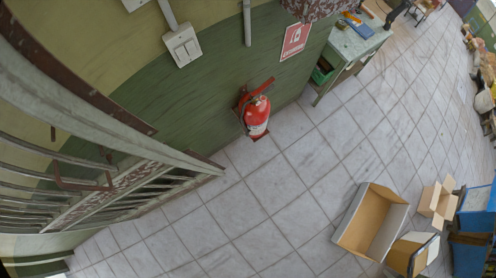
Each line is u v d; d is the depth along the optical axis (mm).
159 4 282
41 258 543
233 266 1338
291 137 1643
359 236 1374
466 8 2318
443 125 1661
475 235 626
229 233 1426
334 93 1757
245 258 1361
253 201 1501
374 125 1667
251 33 571
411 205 1417
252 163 1586
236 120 1231
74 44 210
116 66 346
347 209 1459
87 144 456
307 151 1608
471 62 2202
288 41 740
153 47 384
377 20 1094
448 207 1062
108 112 252
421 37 2131
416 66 1911
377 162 1565
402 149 1592
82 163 265
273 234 1421
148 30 332
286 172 1563
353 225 1409
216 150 1553
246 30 520
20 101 69
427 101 1756
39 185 327
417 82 1832
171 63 474
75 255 1203
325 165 1573
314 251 1364
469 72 2051
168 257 1343
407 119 1684
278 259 1354
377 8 2239
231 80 767
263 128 1083
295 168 1571
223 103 906
